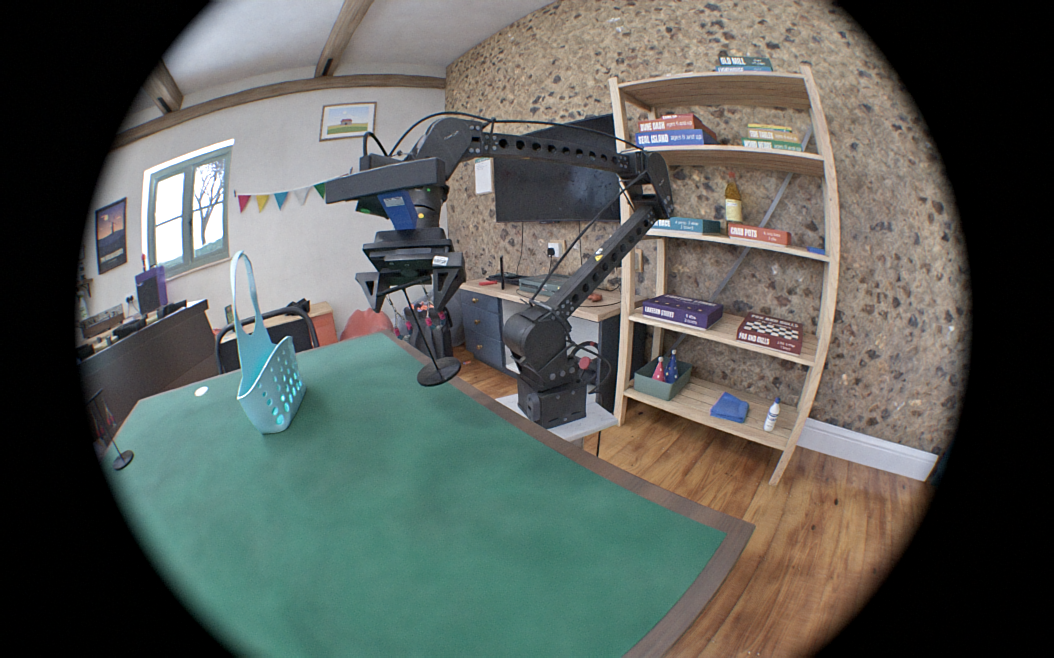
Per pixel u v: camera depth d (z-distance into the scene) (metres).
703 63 1.042
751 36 0.743
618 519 0.233
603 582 0.171
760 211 1.139
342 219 2.512
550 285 1.735
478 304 2.153
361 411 0.410
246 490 0.215
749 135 0.828
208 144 1.349
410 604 0.148
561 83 1.751
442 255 0.351
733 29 0.792
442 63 2.569
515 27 1.841
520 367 0.594
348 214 2.538
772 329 0.982
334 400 0.434
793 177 0.946
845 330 0.884
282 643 0.068
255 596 0.097
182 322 0.743
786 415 1.072
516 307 2.065
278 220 2.108
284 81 1.654
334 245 2.519
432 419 0.399
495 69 2.149
